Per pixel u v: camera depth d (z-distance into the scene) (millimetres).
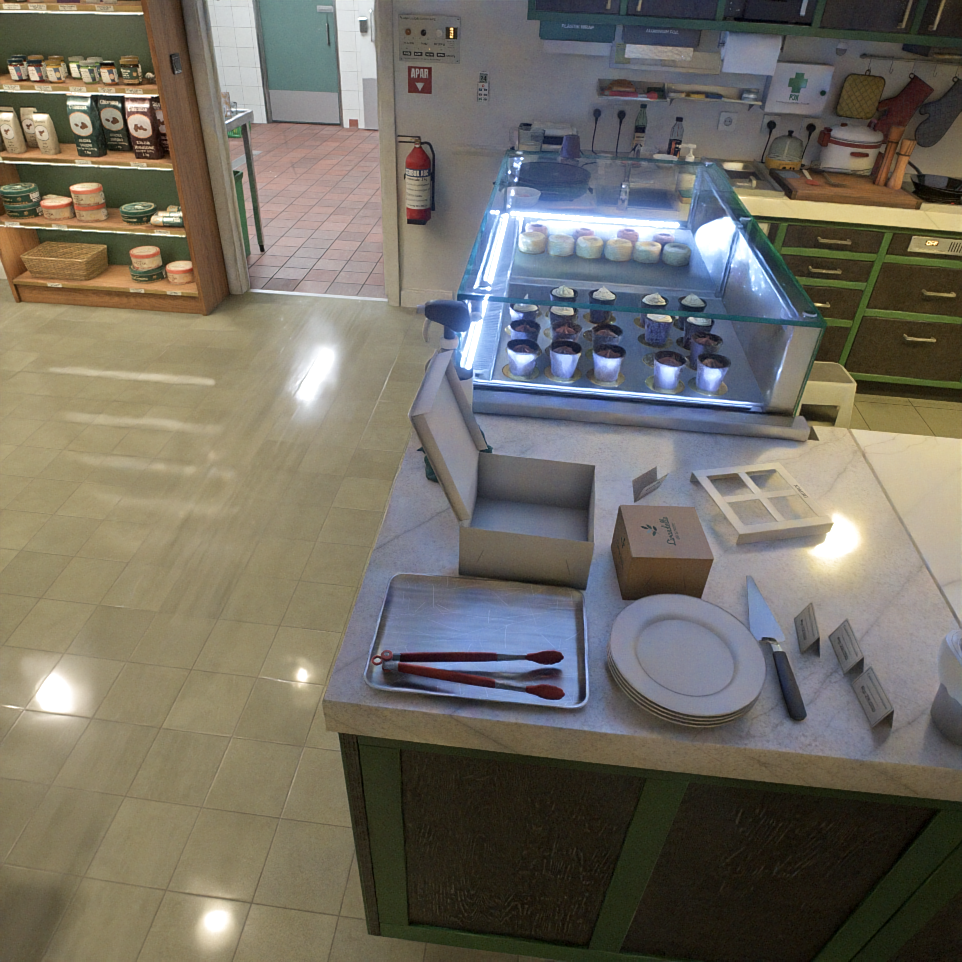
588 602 1081
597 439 1445
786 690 943
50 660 2078
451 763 1035
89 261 4001
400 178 3799
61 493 2706
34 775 1787
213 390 3364
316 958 1484
